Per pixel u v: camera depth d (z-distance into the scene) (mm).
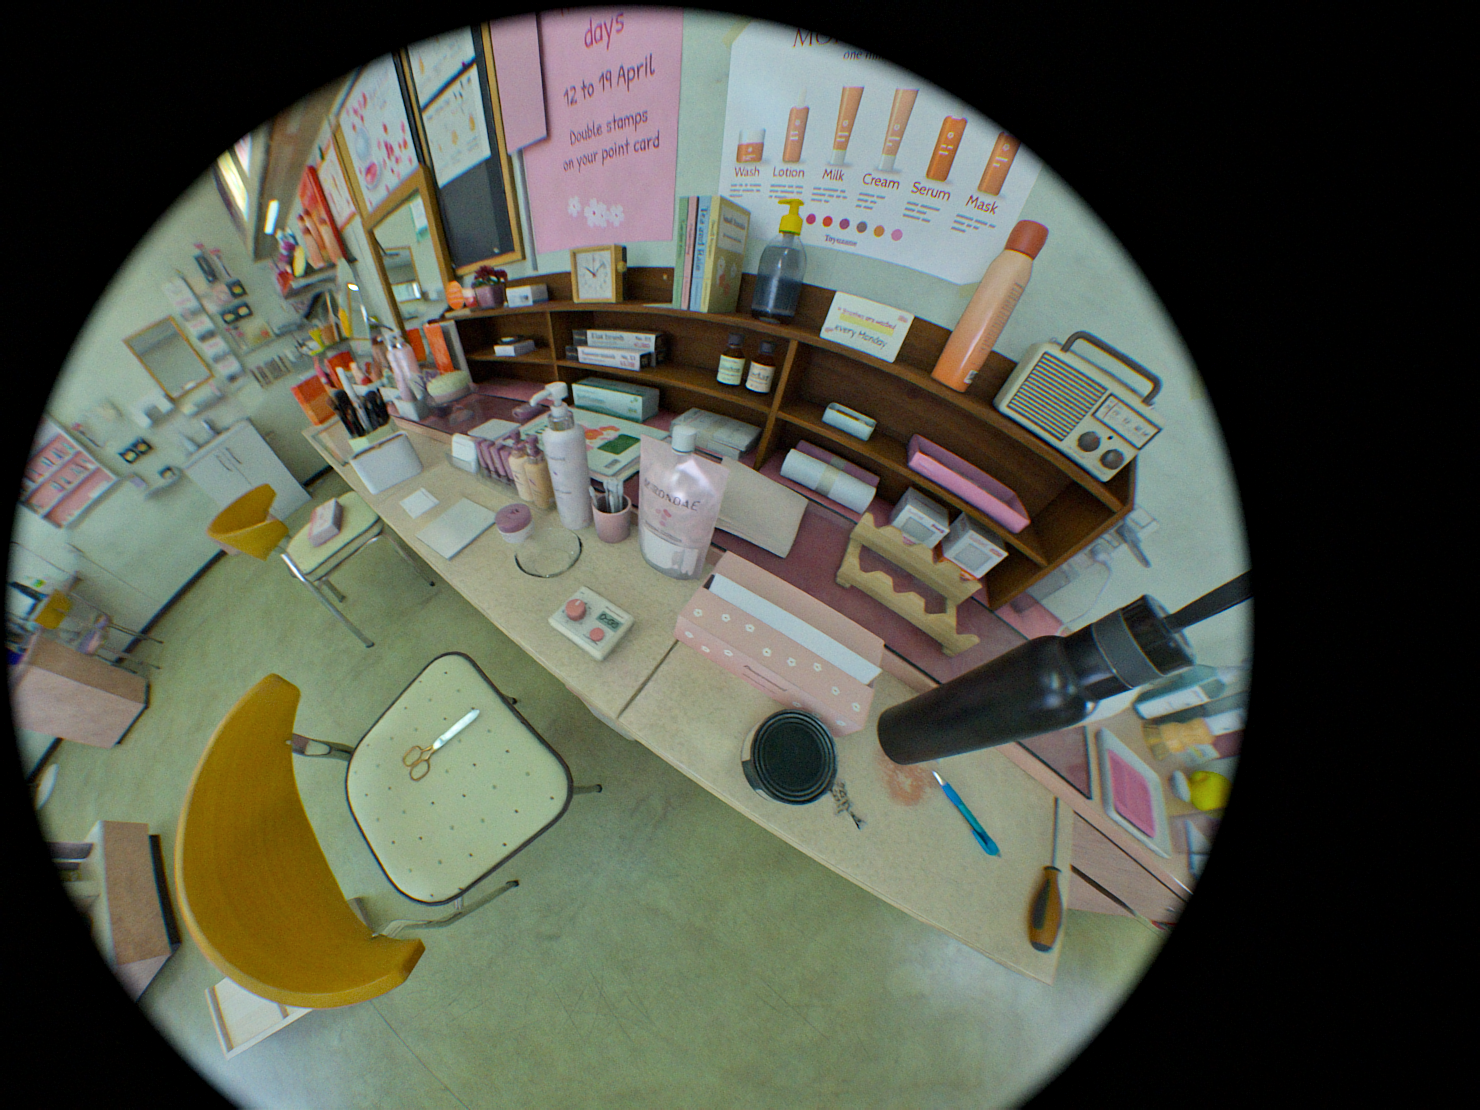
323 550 829
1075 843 199
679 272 282
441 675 596
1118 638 69
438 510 453
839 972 536
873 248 200
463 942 607
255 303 889
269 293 917
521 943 623
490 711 559
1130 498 119
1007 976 388
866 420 341
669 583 364
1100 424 120
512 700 985
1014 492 264
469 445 475
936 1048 330
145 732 773
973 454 287
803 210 206
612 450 445
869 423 341
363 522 895
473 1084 367
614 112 171
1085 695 87
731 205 200
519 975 570
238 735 288
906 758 227
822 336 271
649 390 518
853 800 231
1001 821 195
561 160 254
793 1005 501
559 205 328
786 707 283
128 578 932
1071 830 167
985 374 213
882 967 520
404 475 509
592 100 160
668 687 297
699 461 246
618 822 821
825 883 690
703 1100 362
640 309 346
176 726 828
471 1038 448
